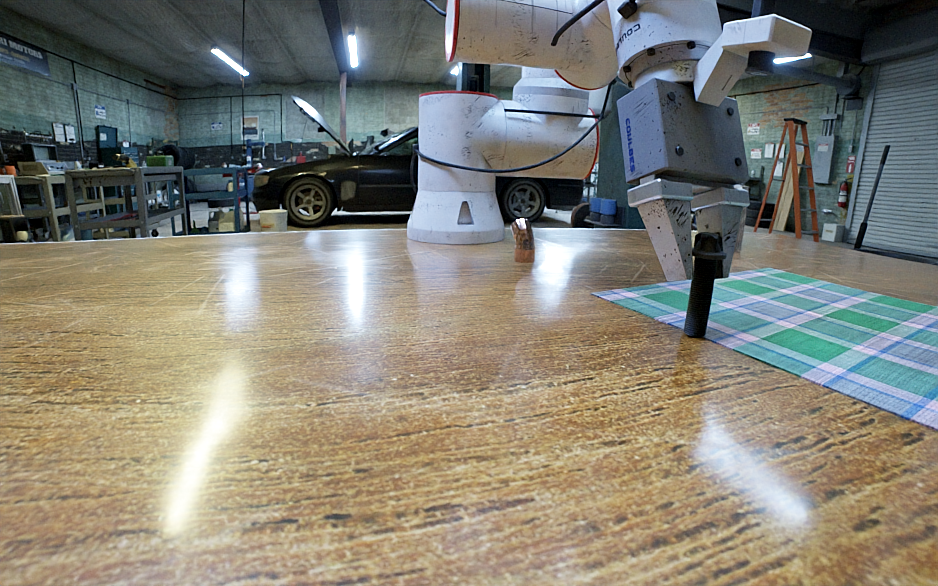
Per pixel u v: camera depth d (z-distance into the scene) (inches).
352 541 4.76
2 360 8.48
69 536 4.29
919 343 10.59
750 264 21.77
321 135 463.98
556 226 260.34
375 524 5.06
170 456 5.92
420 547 4.74
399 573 4.35
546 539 4.88
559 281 17.06
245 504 5.17
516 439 6.97
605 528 5.01
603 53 14.45
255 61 337.64
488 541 4.86
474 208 24.64
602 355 10.26
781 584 3.97
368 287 15.63
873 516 4.80
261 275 17.01
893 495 5.14
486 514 5.31
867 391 7.95
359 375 9.03
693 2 9.96
